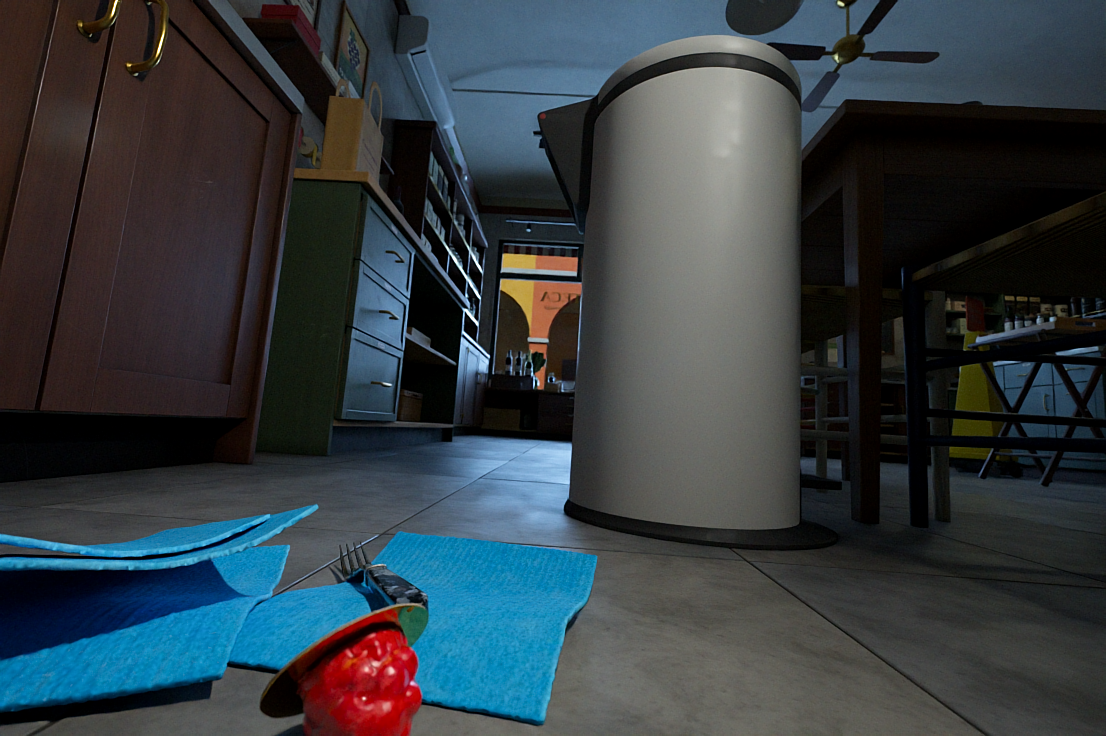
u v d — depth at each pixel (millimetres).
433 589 340
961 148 905
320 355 1460
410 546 407
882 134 912
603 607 349
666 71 677
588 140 794
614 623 321
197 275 927
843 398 1901
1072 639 348
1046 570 563
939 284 843
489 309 6244
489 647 241
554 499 864
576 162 791
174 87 849
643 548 536
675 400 610
